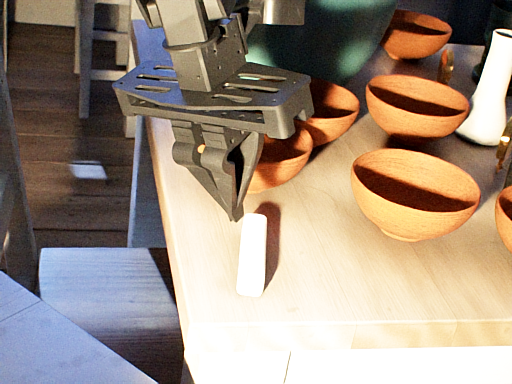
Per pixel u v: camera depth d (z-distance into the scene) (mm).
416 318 641
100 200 2160
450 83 1132
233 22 545
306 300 640
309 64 938
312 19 895
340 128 840
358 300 650
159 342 1015
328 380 685
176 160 573
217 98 563
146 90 593
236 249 689
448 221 692
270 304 629
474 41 3388
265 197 774
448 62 1086
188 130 559
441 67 1105
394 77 966
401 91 973
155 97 549
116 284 1105
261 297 635
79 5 2754
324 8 889
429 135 889
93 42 3176
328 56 936
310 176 825
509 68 922
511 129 856
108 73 2525
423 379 708
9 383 595
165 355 996
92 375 615
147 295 1094
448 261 722
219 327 599
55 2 3231
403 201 781
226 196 586
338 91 909
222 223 722
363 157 762
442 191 776
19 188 1058
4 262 1863
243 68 558
